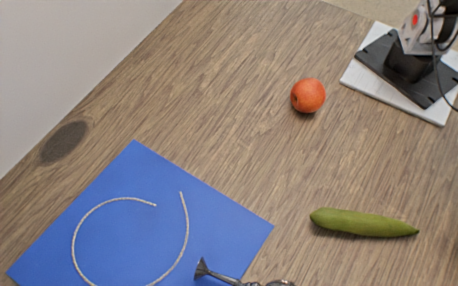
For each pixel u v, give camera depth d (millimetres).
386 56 844
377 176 733
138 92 826
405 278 638
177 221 677
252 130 782
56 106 758
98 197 697
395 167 743
